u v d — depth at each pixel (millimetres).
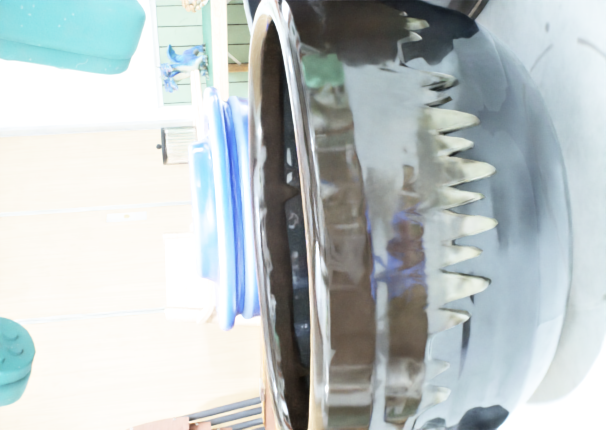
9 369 152
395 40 156
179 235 2371
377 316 141
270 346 237
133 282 2802
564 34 187
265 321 243
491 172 146
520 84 162
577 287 189
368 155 142
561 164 161
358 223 139
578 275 188
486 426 169
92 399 2363
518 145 152
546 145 158
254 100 234
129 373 2452
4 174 3336
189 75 2947
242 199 355
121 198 3223
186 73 2941
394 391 148
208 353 2534
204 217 374
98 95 3697
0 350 155
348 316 140
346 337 141
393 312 142
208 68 2996
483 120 151
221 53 2603
